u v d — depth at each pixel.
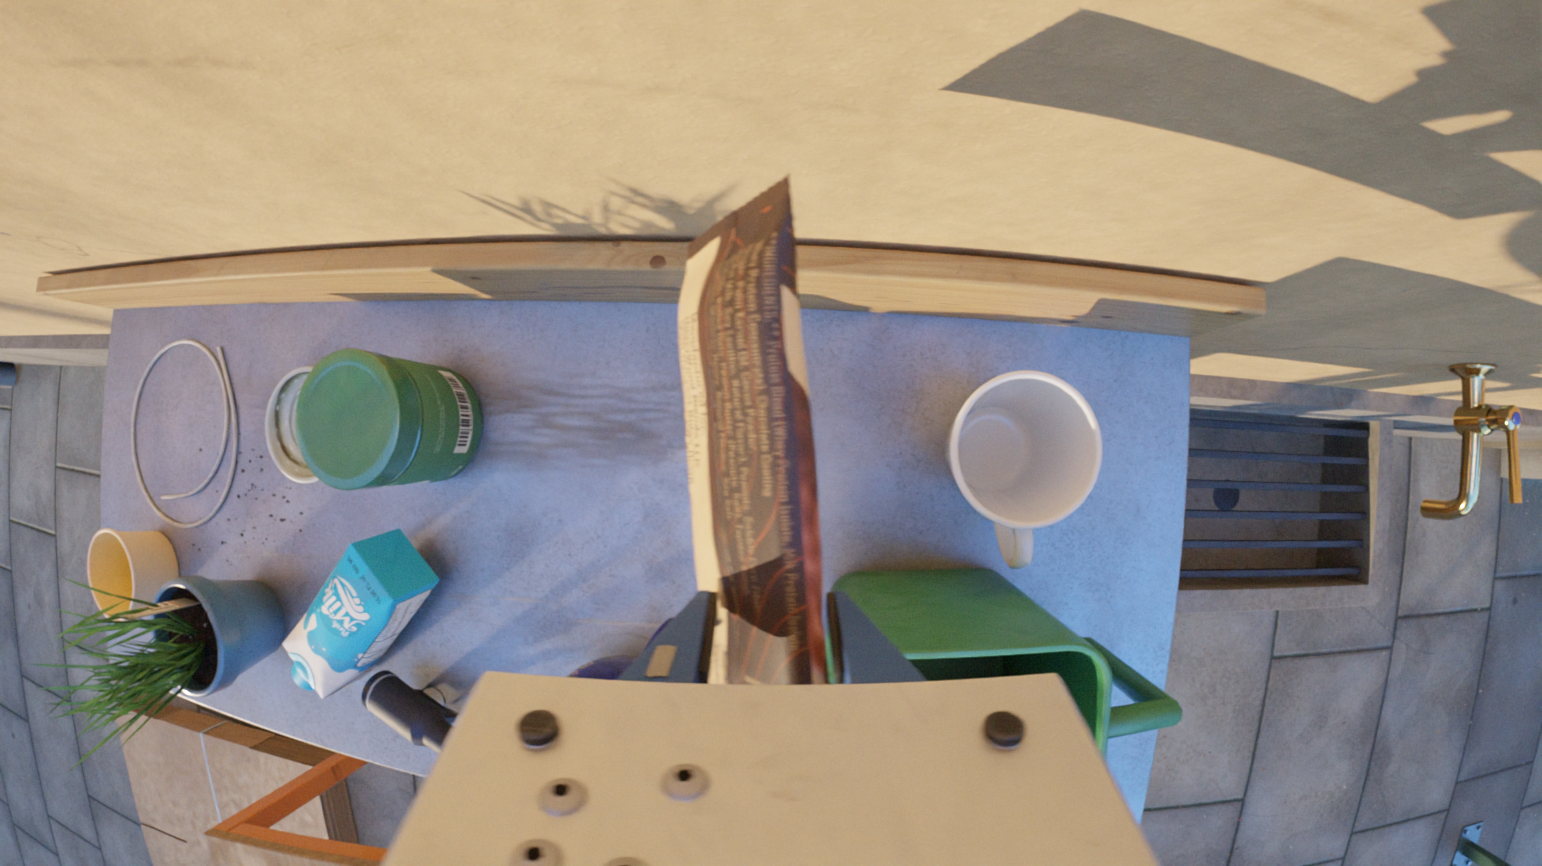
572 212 0.338
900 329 0.467
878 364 0.467
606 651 0.467
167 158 0.224
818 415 0.467
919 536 0.461
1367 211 0.232
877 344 0.468
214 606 0.397
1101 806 0.072
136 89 0.162
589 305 0.477
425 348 0.482
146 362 0.497
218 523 0.486
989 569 0.449
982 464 0.454
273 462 0.485
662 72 0.196
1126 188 0.259
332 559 0.479
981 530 0.460
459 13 0.157
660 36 0.175
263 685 0.478
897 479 0.463
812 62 0.188
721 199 0.315
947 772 0.079
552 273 0.388
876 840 0.069
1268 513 0.897
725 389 0.153
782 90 0.207
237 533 0.484
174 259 0.403
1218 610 0.873
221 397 0.490
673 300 0.460
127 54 0.141
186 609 0.403
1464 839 1.199
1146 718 0.282
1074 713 0.089
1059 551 0.457
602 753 0.080
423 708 0.418
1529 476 1.148
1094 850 0.066
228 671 0.397
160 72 0.156
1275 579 0.940
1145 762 0.447
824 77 0.197
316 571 0.479
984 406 0.444
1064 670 0.322
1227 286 0.360
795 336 0.144
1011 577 0.457
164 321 0.497
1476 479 0.501
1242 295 0.360
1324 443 1.014
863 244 0.378
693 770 0.077
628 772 0.078
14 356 1.116
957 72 0.187
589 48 0.181
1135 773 0.447
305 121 0.211
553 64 0.189
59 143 0.186
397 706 0.415
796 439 0.143
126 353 0.499
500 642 0.470
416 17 0.156
